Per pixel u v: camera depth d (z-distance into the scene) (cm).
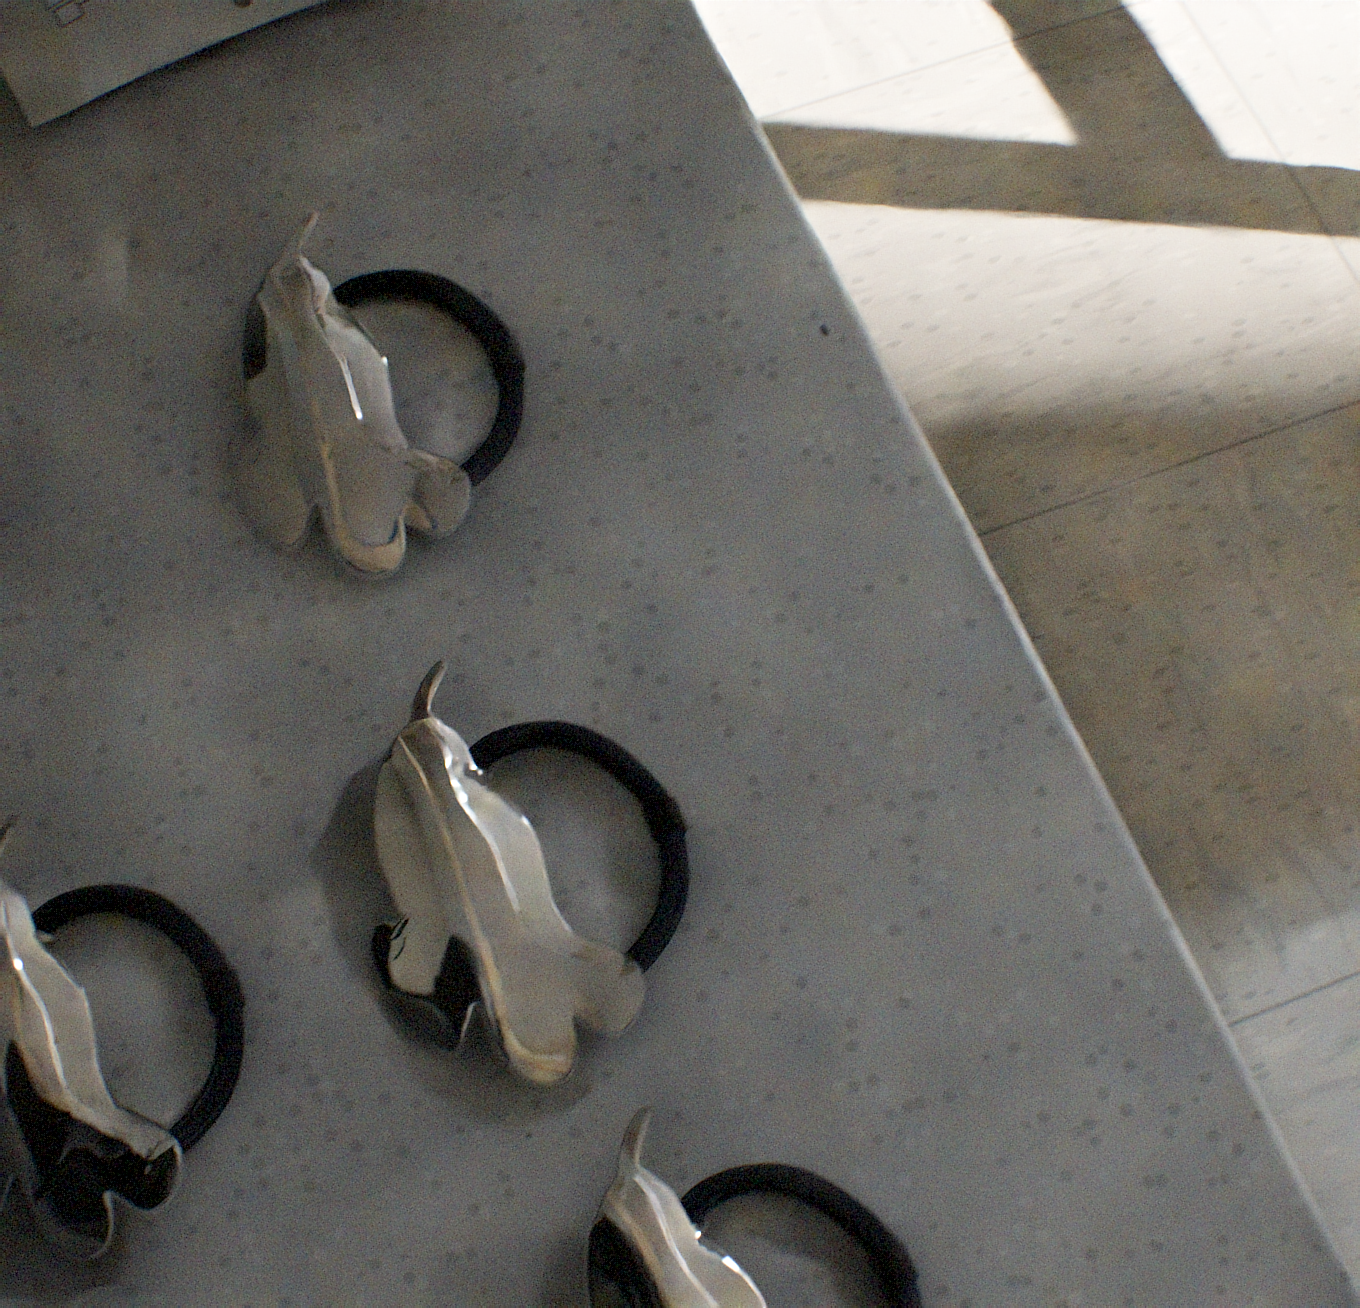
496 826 50.9
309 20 60.4
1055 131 171.5
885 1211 48.8
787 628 53.8
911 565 54.4
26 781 52.4
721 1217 48.7
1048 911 51.3
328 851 51.8
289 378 55.1
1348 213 169.0
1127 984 50.6
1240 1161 49.2
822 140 171.1
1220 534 159.1
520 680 53.3
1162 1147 49.3
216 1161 49.1
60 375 56.3
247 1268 48.3
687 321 56.9
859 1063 50.0
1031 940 51.0
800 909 51.3
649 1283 47.1
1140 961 50.8
